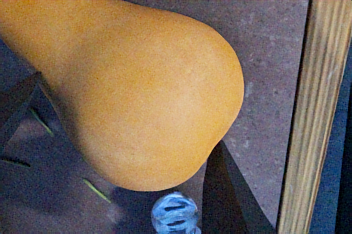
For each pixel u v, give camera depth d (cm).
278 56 19.6
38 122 26.8
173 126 15.1
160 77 15.1
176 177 16.3
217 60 16.1
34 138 27.8
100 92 15.3
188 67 15.4
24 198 32.2
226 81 16.2
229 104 16.5
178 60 15.4
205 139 15.9
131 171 15.7
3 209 34.0
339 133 137.2
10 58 24.3
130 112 15.0
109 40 16.0
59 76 16.6
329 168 146.5
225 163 18.0
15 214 33.9
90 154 16.1
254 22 19.0
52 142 27.5
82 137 15.9
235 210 16.3
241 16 19.0
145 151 15.2
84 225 32.1
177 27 16.2
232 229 16.2
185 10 19.5
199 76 15.5
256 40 19.4
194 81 15.3
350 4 17.4
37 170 29.7
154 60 15.3
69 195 30.4
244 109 21.8
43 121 26.6
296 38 18.9
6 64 24.6
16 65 24.5
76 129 16.1
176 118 15.1
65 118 16.6
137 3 20.0
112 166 15.8
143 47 15.5
